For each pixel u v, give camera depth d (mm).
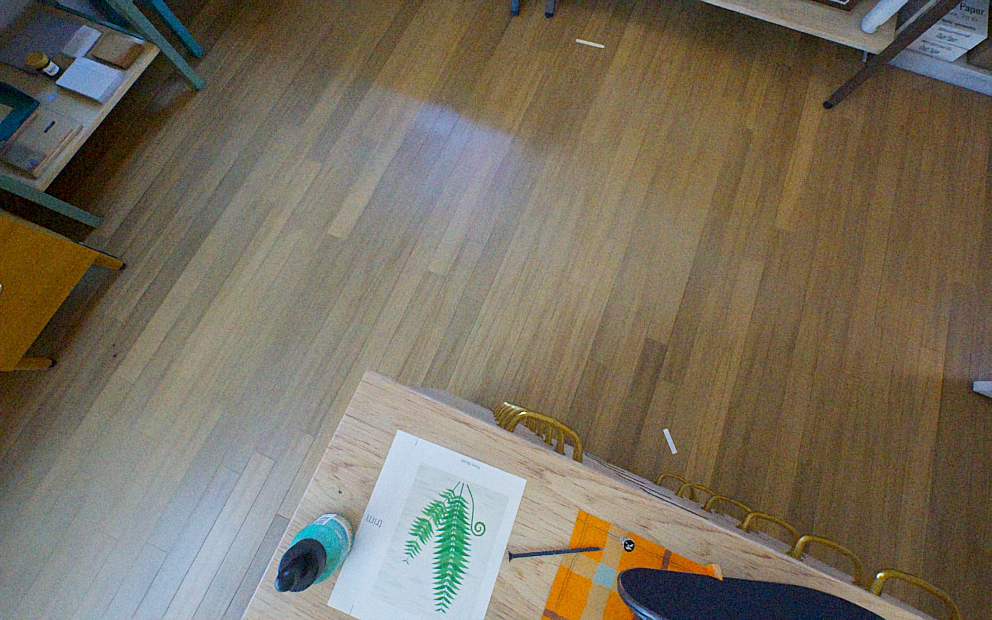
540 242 1298
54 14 1296
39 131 1161
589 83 1474
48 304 1080
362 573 345
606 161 1382
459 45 1521
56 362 1186
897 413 1154
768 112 1441
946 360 1197
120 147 1391
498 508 359
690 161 1384
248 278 1260
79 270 1120
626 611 337
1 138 1158
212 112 1433
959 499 1092
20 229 961
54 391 1163
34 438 1127
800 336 1215
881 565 1048
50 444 1123
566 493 363
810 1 1306
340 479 365
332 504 360
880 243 1301
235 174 1363
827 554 1054
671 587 312
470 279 1262
